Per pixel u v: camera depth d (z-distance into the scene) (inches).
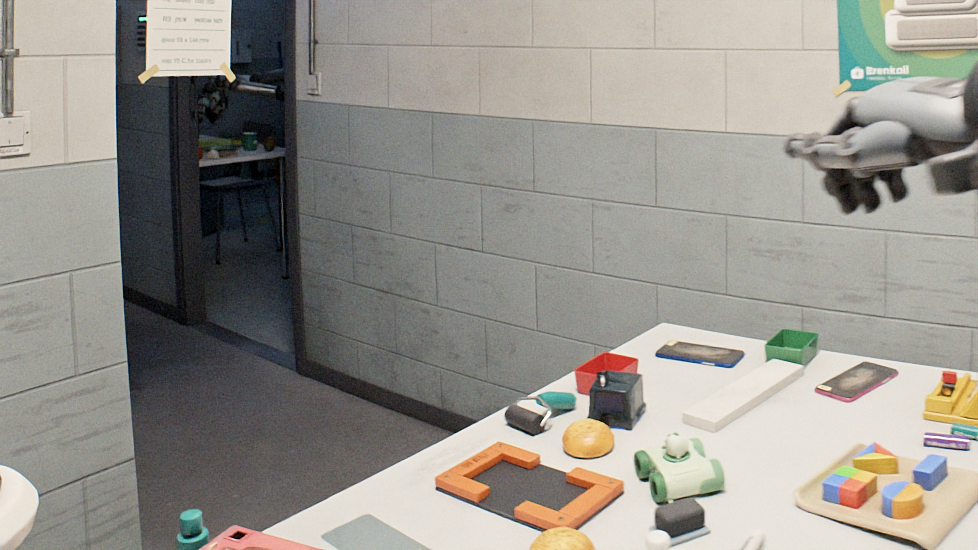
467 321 108.16
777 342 58.47
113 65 65.34
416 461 41.98
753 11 89.71
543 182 102.40
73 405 60.44
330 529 34.99
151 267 149.07
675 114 93.85
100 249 63.47
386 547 33.95
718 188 91.09
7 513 18.24
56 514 58.60
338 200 120.99
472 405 107.68
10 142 57.37
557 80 101.70
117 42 154.91
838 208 84.63
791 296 86.71
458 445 44.09
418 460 42.11
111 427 62.92
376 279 116.81
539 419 45.96
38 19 59.99
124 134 154.43
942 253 79.48
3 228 57.00
